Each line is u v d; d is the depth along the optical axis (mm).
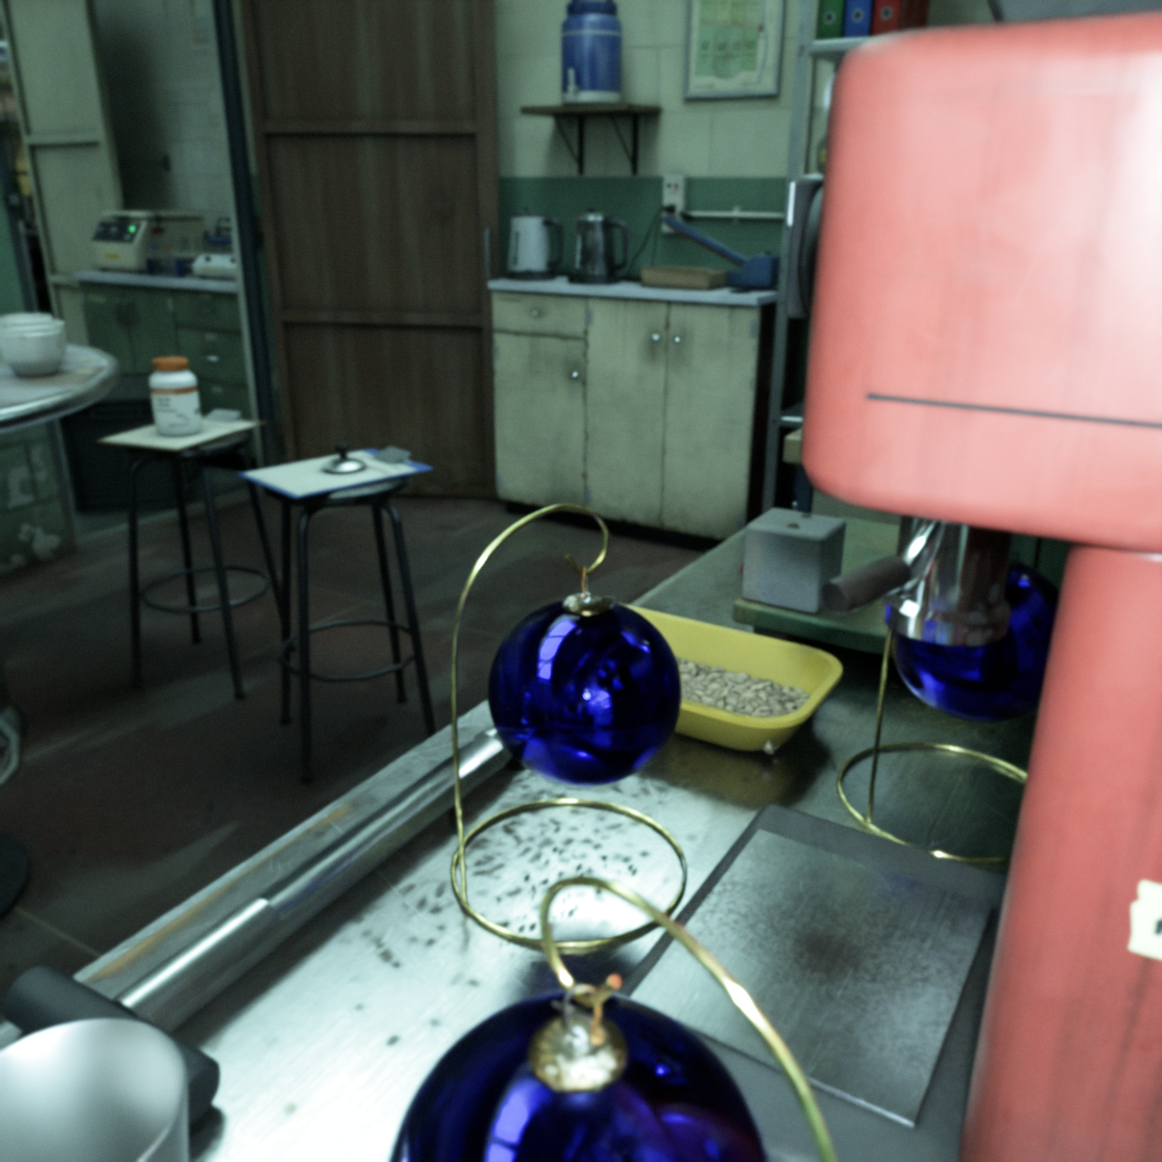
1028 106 227
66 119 4895
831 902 477
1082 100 221
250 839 1980
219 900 543
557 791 641
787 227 3035
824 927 460
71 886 1847
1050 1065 307
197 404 2406
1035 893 296
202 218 4800
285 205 3823
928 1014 413
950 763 675
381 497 2033
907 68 238
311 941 513
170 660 2722
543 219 3567
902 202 246
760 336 3203
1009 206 235
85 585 3226
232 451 2413
